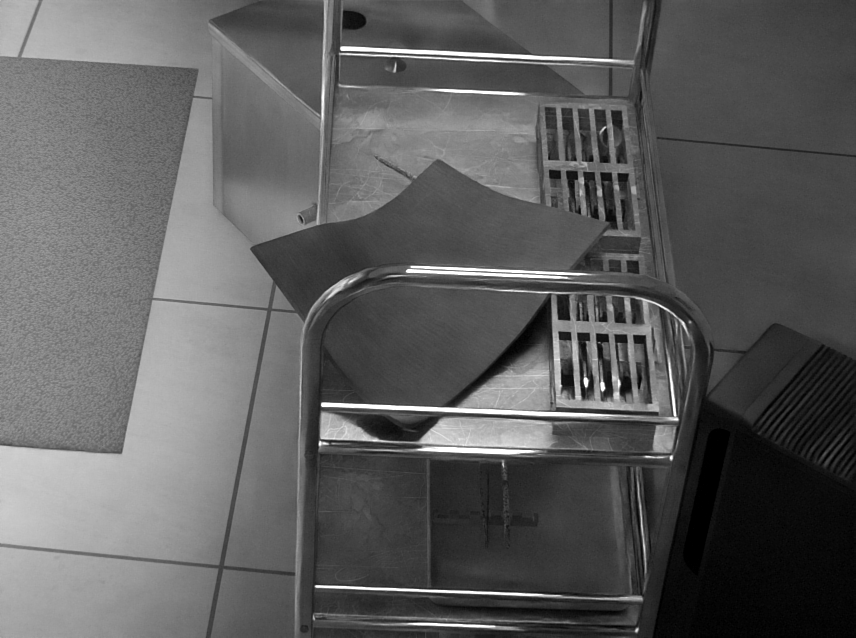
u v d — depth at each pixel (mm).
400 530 1969
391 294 1850
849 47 3294
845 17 3358
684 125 3115
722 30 3309
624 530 1961
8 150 2973
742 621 2119
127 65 3141
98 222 2866
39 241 2830
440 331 1818
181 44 3200
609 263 1888
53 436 2560
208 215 2900
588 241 1863
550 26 3290
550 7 3329
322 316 1625
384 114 2072
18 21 3223
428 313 1833
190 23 3243
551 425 1762
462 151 2034
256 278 2808
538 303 1828
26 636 2335
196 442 2576
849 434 1956
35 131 3009
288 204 2728
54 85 3094
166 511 2488
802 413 1974
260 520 2486
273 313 2758
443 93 2103
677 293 1616
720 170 3039
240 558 2440
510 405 1777
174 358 2684
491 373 1805
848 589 1998
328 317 1626
